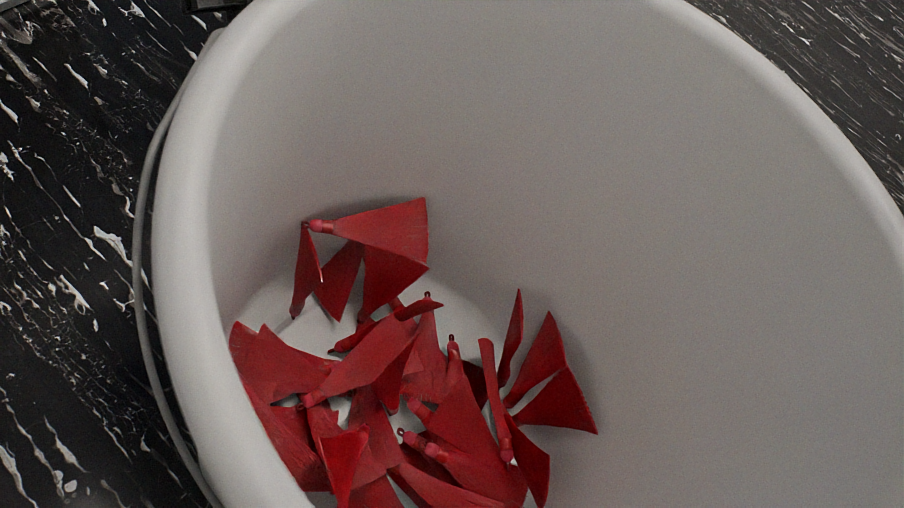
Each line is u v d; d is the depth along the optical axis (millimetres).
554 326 461
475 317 529
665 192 382
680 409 376
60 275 473
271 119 313
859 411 284
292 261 493
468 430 459
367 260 456
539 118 400
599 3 342
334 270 492
